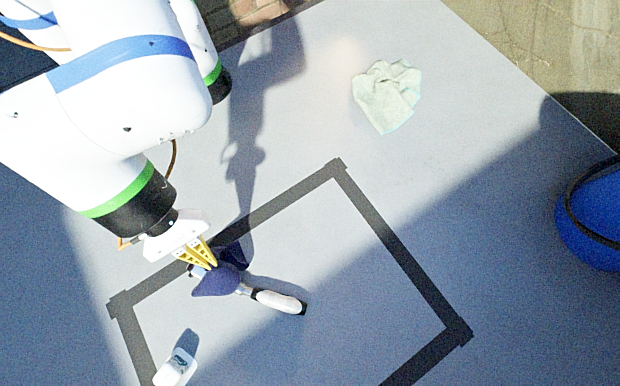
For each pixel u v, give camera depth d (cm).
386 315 56.7
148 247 39.8
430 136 70.4
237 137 70.7
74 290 58.7
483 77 76.4
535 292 57.9
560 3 62.0
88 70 22.5
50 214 64.3
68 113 23.4
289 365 53.8
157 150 69.6
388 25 83.1
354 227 62.8
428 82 76.0
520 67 76.9
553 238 61.6
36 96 23.4
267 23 84.1
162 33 24.0
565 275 59.0
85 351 54.9
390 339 55.2
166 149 69.7
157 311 57.2
